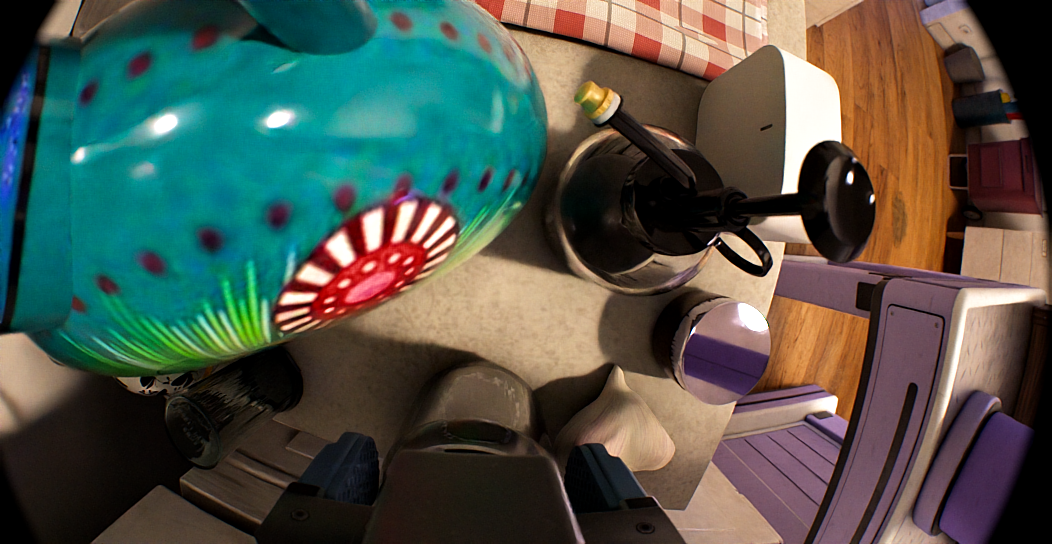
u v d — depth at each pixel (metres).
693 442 0.252
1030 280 0.546
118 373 0.060
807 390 1.121
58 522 0.158
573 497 0.134
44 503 0.145
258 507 0.213
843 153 0.056
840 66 1.060
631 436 0.197
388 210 0.062
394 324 0.235
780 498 0.685
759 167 0.153
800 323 1.195
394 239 0.068
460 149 0.066
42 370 0.179
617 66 0.217
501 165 0.079
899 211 1.147
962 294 0.210
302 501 0.078
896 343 0.301
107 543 0.106
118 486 0.289
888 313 0.317
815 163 0.057
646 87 0.219
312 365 0.237
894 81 1.062
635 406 0.208
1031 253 0.539
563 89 0.219
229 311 0.056
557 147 0.223
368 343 0.236
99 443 0.264
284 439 0.305
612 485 0.109
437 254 0.086
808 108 0.131
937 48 1.013
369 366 0.238
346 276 0.068
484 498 0.059
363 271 0.070
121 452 0.305
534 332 0.238
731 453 0.885
